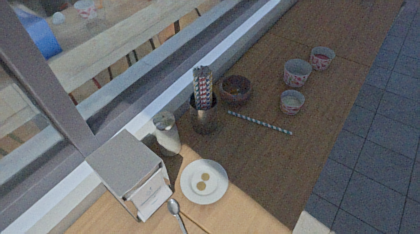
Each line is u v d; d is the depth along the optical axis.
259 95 0.813
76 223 0.567
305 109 0.769
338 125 0.725
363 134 1.809
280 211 0.571
